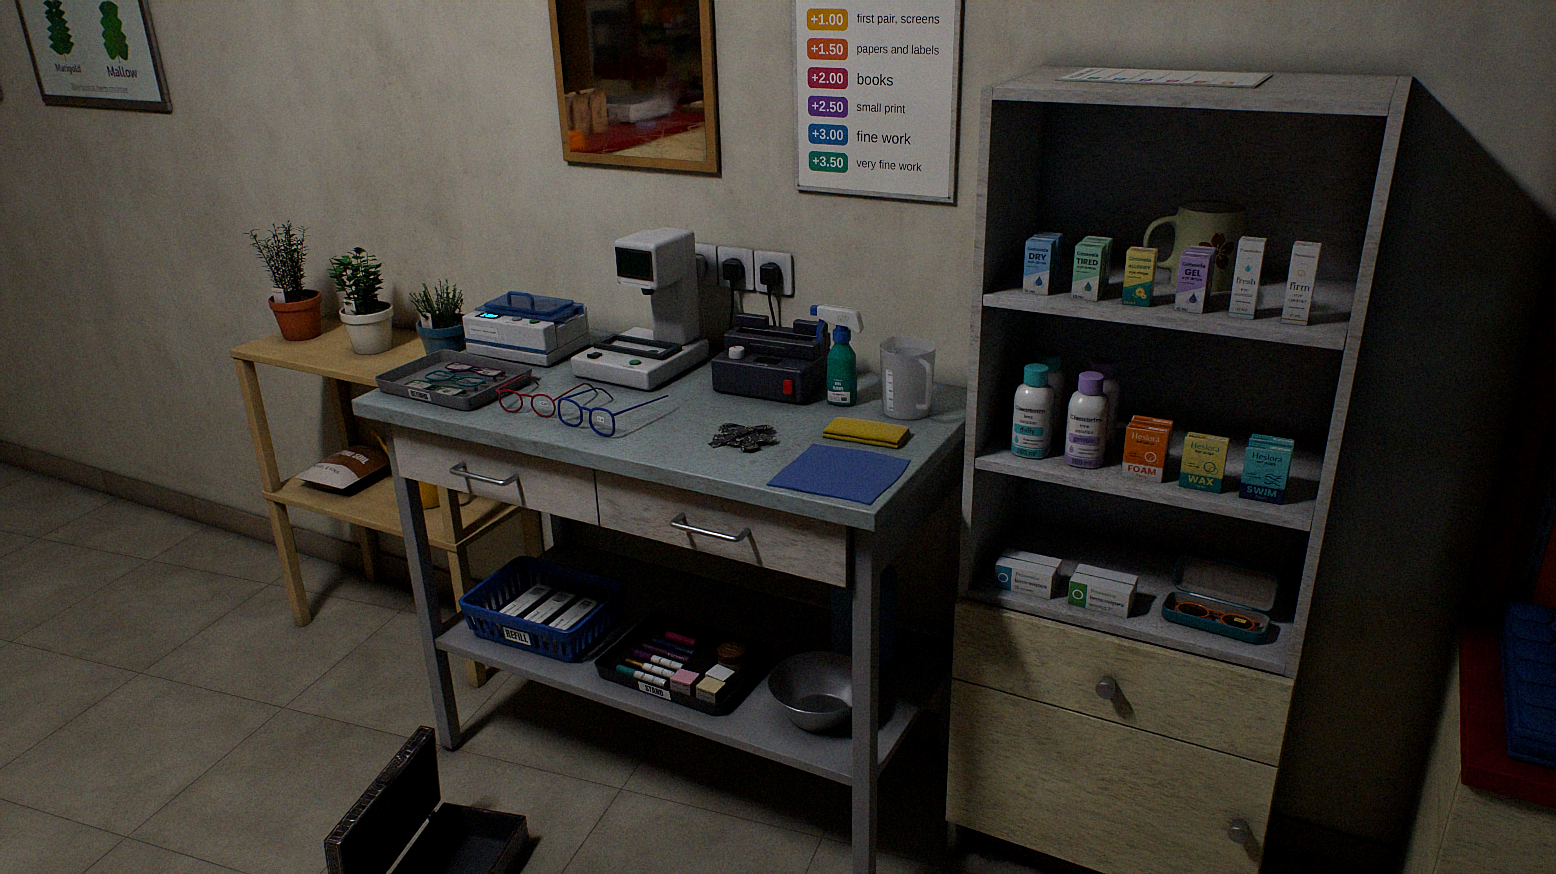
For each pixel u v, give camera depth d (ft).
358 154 8.893
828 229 7.209
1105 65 6.073
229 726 8.739
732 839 7.521
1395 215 5.693
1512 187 5.419
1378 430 6.106
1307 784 7.067
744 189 7.388
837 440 6.448
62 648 9.773
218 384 10.874
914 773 8.068
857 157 6.899
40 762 8.404
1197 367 6.403
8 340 12.383
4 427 13.134
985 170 5.570
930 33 6.415
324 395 10.185
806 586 8.375
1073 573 6.659
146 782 8.174
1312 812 7.122
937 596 7.857
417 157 8.616
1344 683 6.715
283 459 10.828
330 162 9.070
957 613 6.542
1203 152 5.974
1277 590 6.038
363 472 9.462
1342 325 5.240
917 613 7.991
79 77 10.097
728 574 8.694
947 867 7.252
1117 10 5.946
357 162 8.930
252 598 10.450
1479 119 5.381
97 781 8.196
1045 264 5.717
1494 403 5.795
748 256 7.526
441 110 8.336
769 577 8.511
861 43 6.624
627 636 7.803
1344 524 6.374
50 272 11.514
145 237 10.563
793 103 7.003
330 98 8.813
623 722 8.670
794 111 6.983
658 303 7.509
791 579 8.418
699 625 7.890
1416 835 6.252
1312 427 6.229
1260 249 5.215
